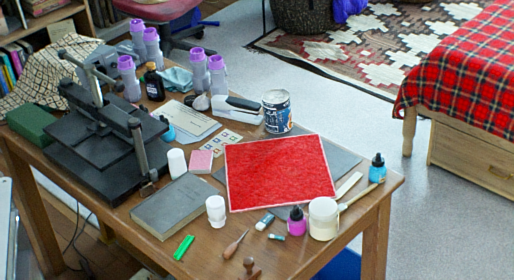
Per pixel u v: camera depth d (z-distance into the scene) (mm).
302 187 1918
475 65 2759
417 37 4066
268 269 1701
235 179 1965
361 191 1898
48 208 3135
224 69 2208
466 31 2955
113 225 2010
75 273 2815
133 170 1979
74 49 2348
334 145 2061
